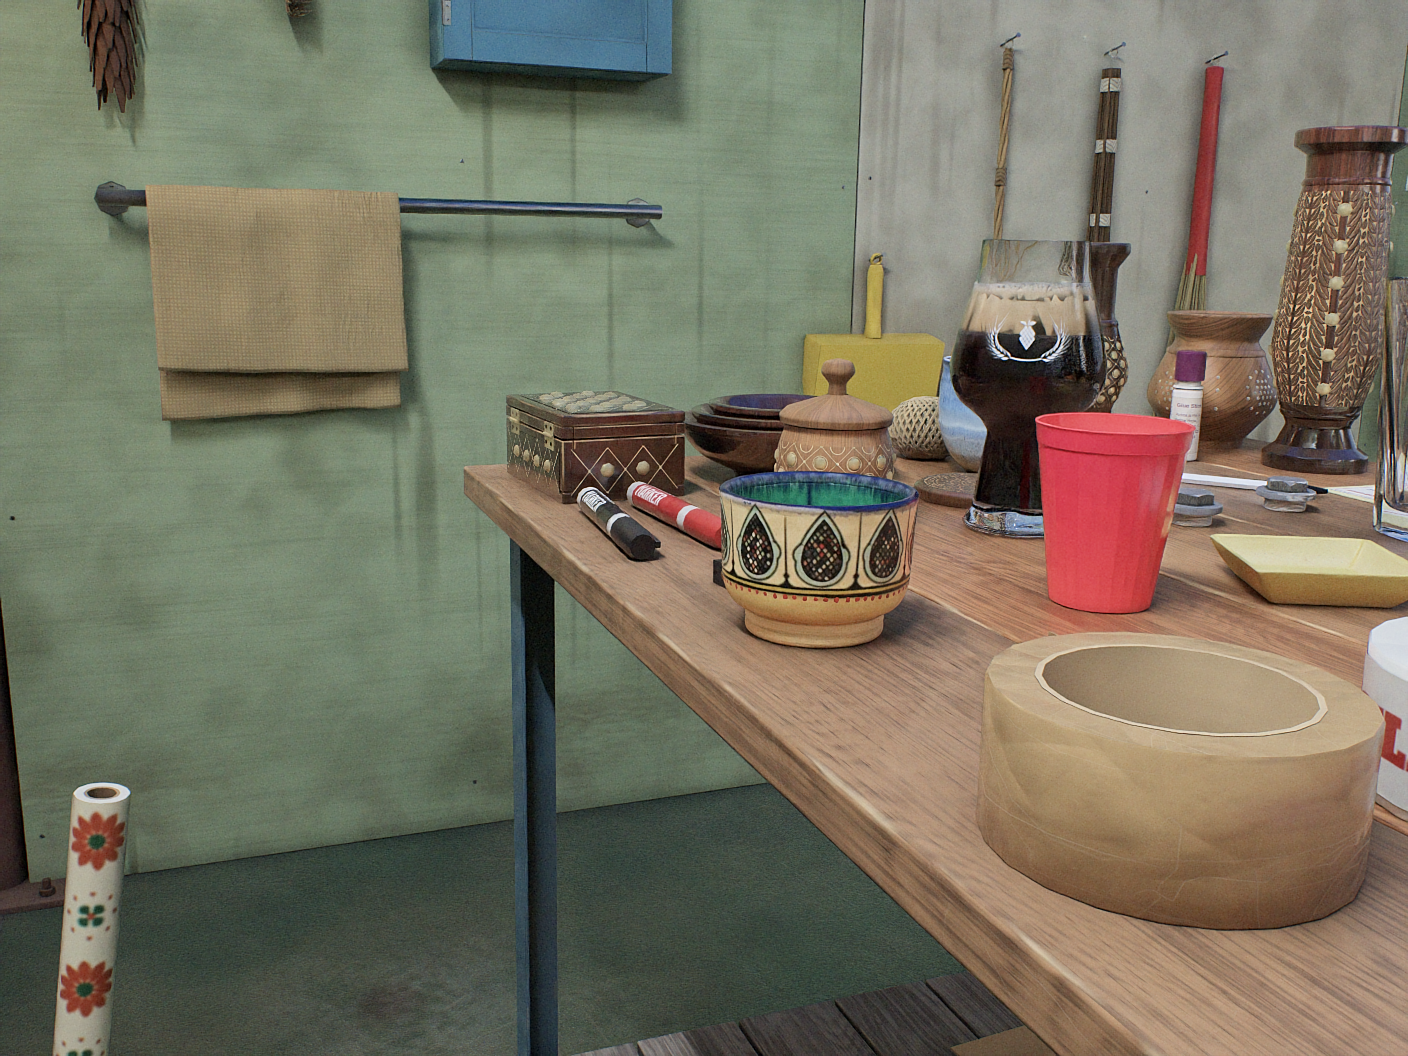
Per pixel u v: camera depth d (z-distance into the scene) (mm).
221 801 2037
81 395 1846
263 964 1771
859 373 2230
